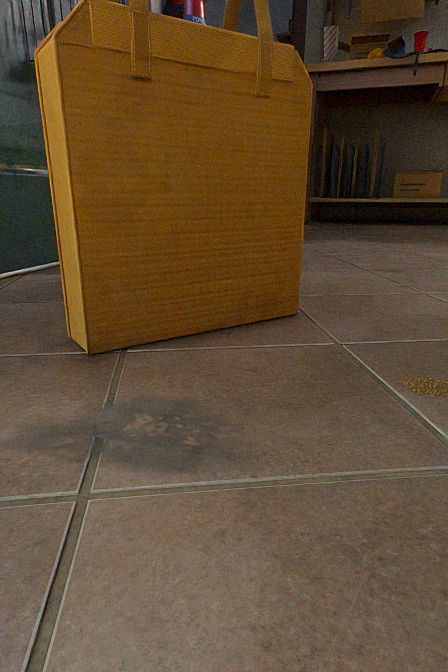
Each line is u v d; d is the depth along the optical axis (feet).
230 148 2.070
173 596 0.808
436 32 9.473
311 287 3.359
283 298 2.514
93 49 1.657
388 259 4.723
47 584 0.833
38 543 0.927
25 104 3.679
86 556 0.894
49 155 1.903
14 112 3.578
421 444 1.291
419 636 0.743
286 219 2.373
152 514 1.007
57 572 0.865
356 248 5.610
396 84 8.276
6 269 3.622
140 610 0.782
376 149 8.794
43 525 0.975
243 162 2.126
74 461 1.201
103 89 1.709
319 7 9.946
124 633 0.743
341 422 1.407
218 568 0.866
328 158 9.698
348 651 0.717
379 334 2.269
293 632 0.745
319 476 1.149
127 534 0.949
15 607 0.790
